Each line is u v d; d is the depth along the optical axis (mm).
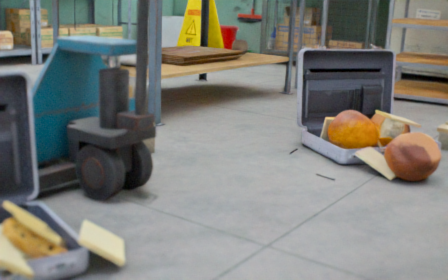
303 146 2253
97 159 1552
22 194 1412
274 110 2934
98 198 1579
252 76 4115
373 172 1952
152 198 1623
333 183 1819
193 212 1532
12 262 1016
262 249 1326
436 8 4016
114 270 1197
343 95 2349
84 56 1666
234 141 2286
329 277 1205
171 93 3297
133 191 1672
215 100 3138
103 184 1556
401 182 1856
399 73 3791
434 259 1307
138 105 1515
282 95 3384
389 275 1223
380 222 1514
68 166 1635
